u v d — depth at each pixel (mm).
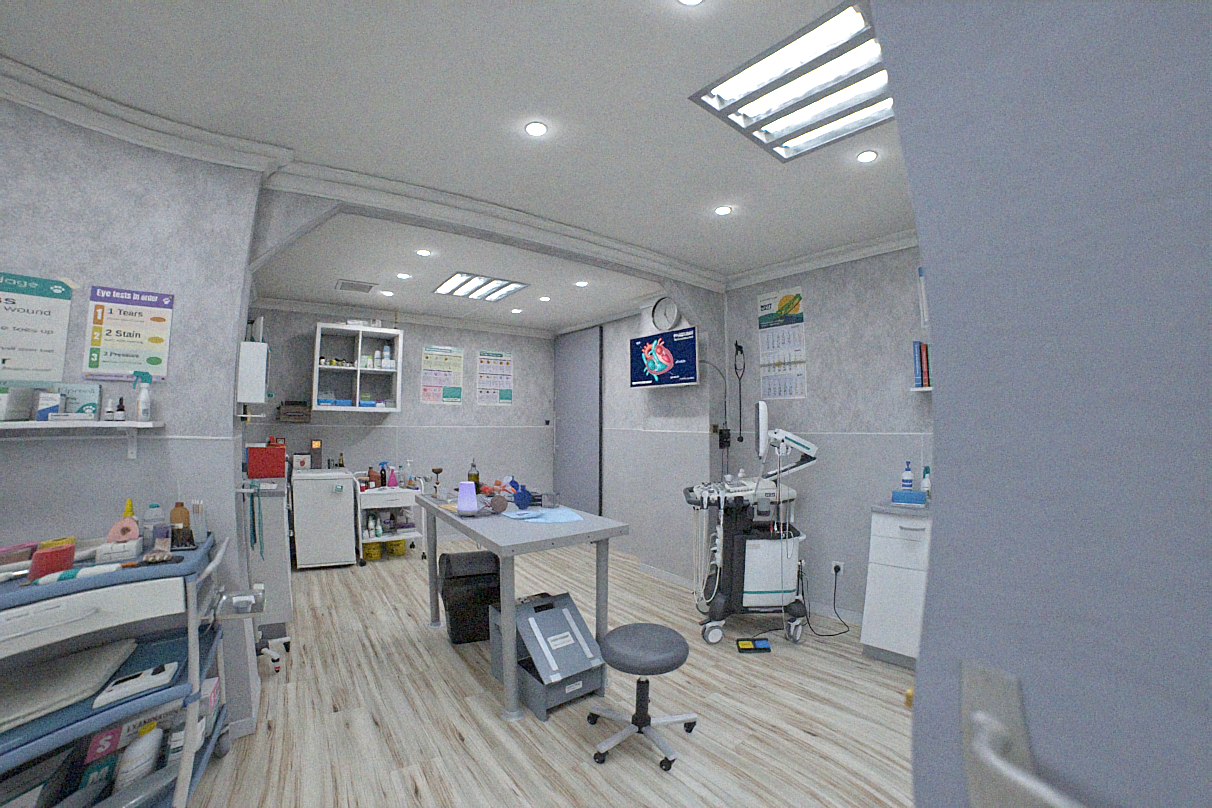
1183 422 281
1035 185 343
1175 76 299
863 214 2124
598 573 2035
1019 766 334
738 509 2494
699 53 1154
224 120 1303
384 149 1638
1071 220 324
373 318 4230
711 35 1076
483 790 1248
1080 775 315
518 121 1520
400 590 3113
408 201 2010
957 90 392
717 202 2147
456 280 3402
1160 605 287
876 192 1877
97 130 1239
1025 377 349
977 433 384
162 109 1228
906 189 1804
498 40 1110
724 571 2473
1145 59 308
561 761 1423
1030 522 338
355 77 1200
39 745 883
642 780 1315
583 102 1416
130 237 1279
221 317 1470
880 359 2475
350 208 1921
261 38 999
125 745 1105
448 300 3939
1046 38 344
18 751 873
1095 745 309
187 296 1391
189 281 1396
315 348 3569
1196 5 300
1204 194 284
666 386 3429
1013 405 357
